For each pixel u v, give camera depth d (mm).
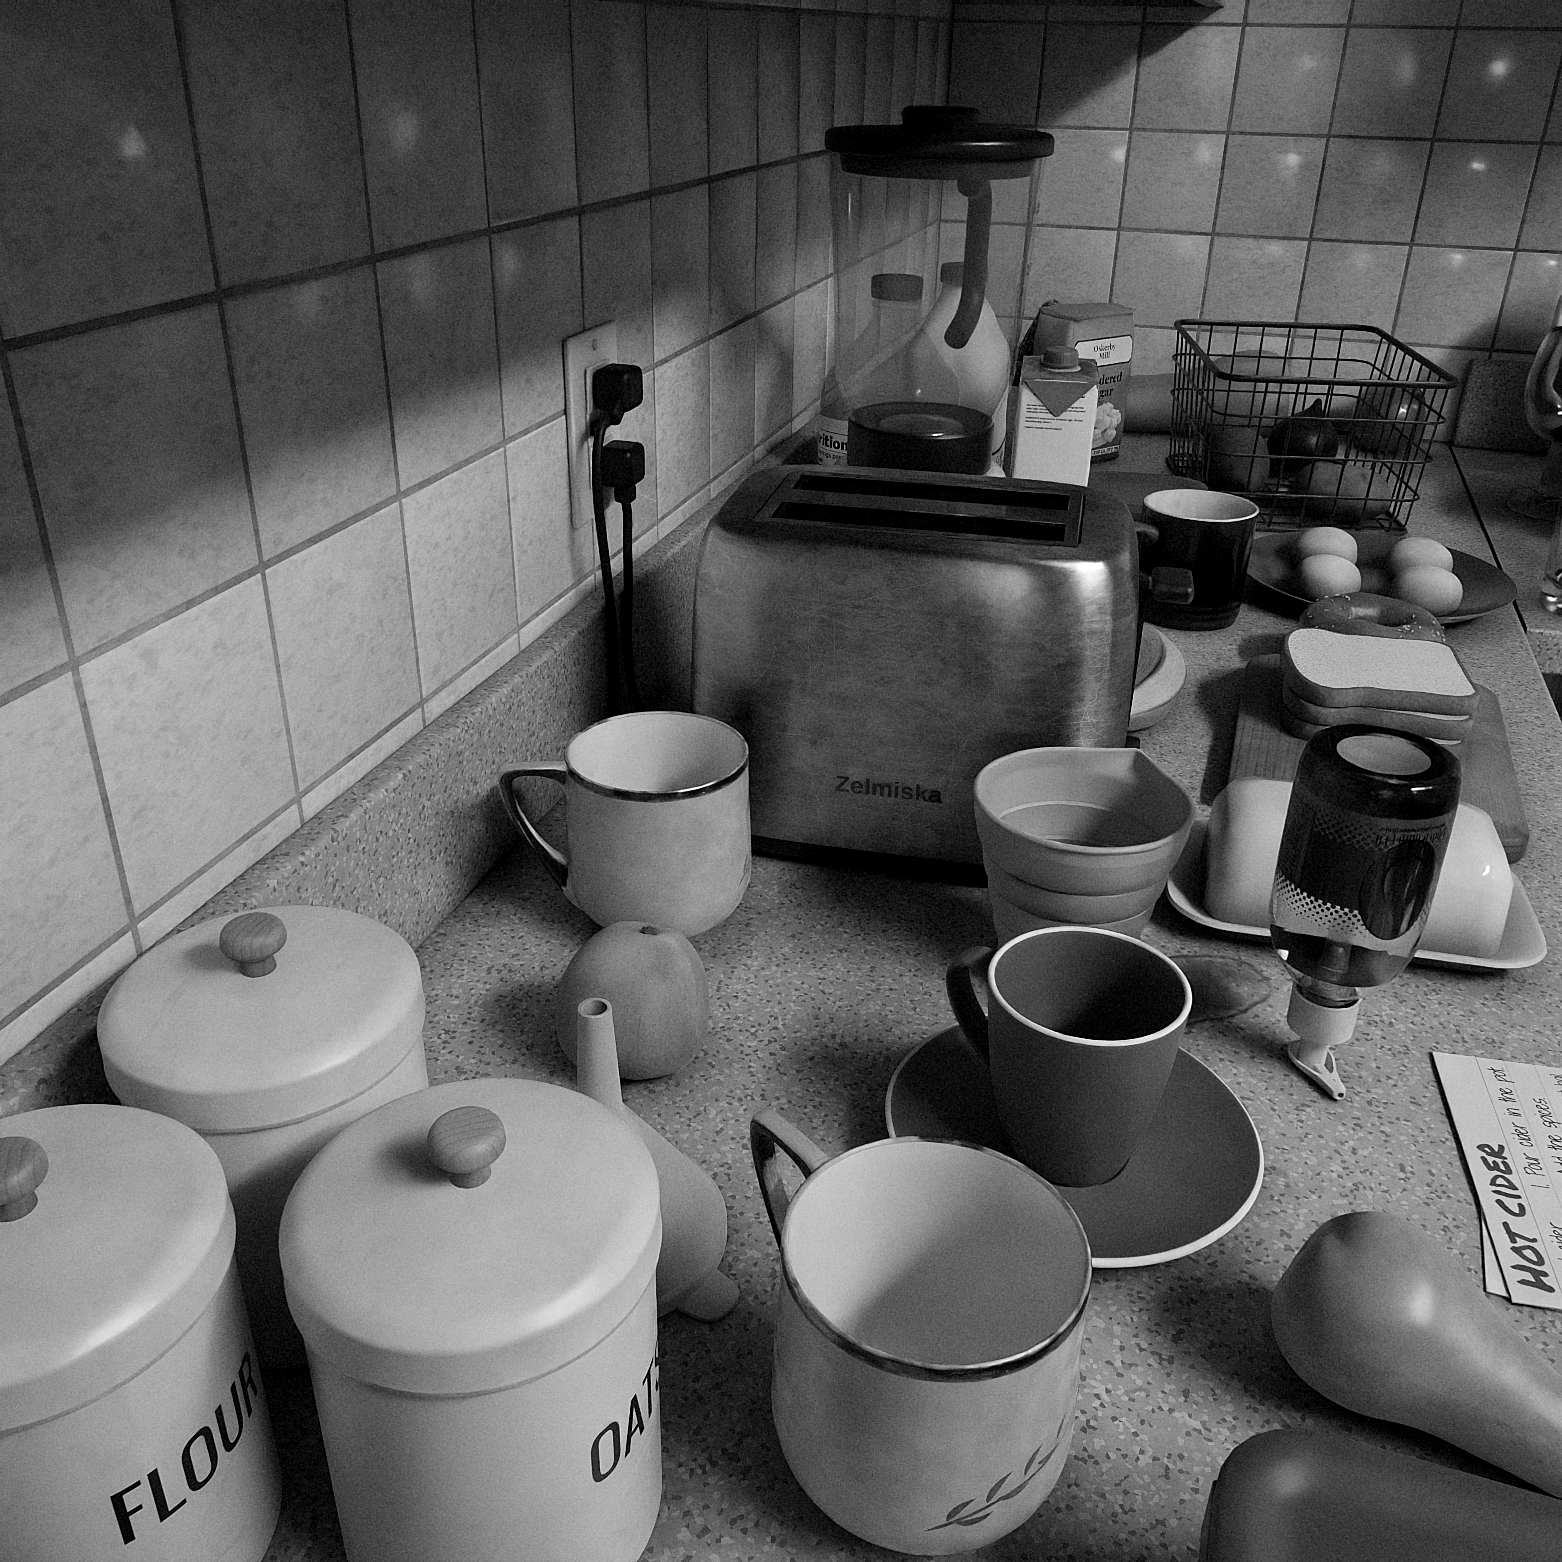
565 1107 427
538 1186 393
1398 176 1596
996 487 819
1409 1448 480
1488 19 1509
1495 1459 459
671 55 914
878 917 765
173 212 514
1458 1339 457
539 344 801
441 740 724
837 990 706
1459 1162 604
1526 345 1630
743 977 715
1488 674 1074
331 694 657
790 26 1126
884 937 748
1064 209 1716
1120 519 771
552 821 853
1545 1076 652
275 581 604
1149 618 1155
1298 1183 591
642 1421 417
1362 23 1544
